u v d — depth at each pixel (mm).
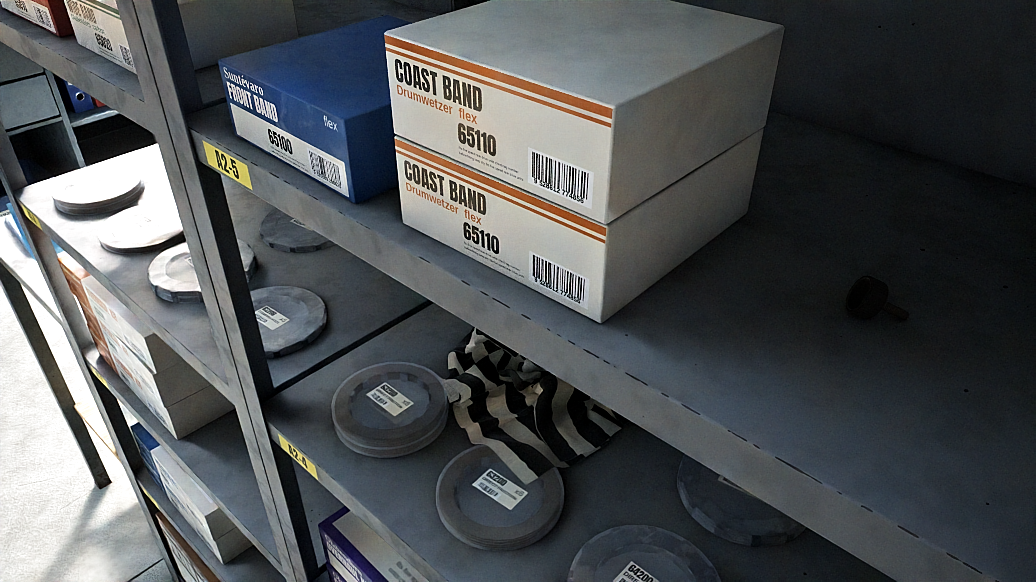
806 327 435
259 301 1042
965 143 591
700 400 388
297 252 1150
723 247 504
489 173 444
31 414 2528
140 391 1366
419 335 989
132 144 3776
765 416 378
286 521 980
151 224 1195
